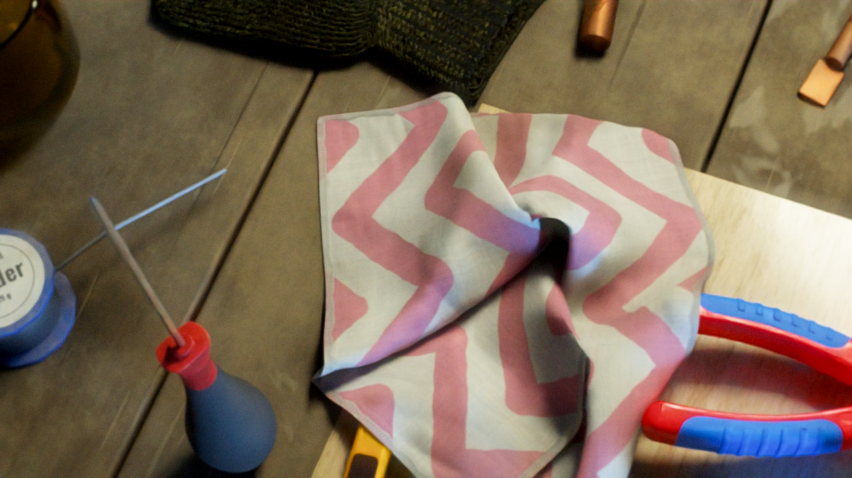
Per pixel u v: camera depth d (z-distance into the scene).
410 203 0.795
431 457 0.739
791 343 0.731
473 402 0.745
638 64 0.823
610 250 0.751
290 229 0.805
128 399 0.777
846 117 0.801
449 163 0.791
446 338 0.770
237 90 0.838
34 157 0.834
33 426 0.776
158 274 0.802
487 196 0.759
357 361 0.759
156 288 0.799
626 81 0.820
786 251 0.775
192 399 0.688
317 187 0.812
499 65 0.830
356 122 0.823
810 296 0.765
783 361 0.754
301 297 0.790
